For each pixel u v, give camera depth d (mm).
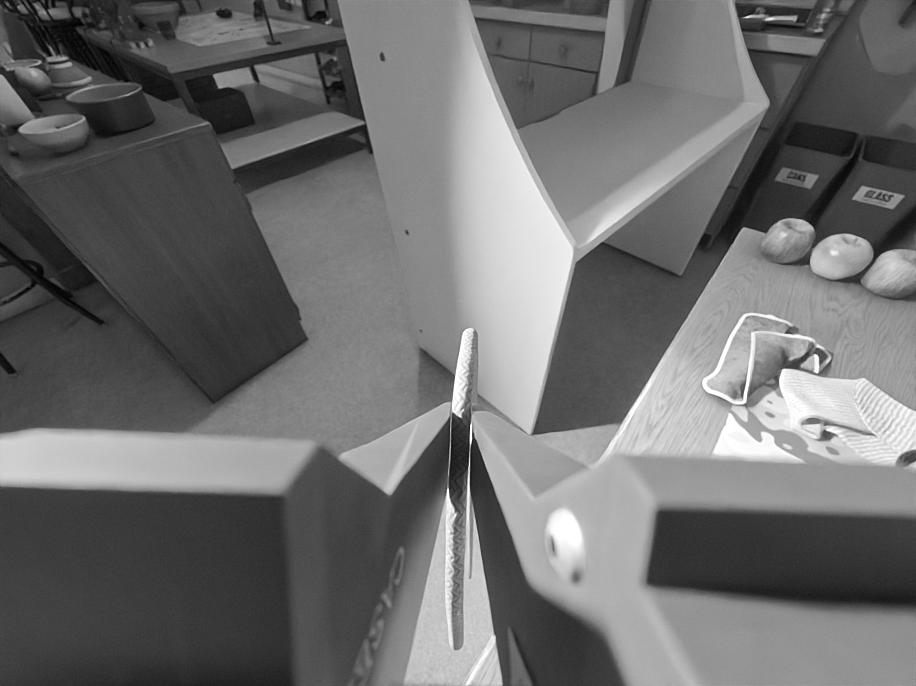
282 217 2328
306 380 1483
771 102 1506
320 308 1764
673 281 1853
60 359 1578
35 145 908
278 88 4225
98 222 927
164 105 1102
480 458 78
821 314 632
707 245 1984
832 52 1716
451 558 96
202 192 1068
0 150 890
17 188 802
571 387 1440
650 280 1861
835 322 619
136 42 2129
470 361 102
